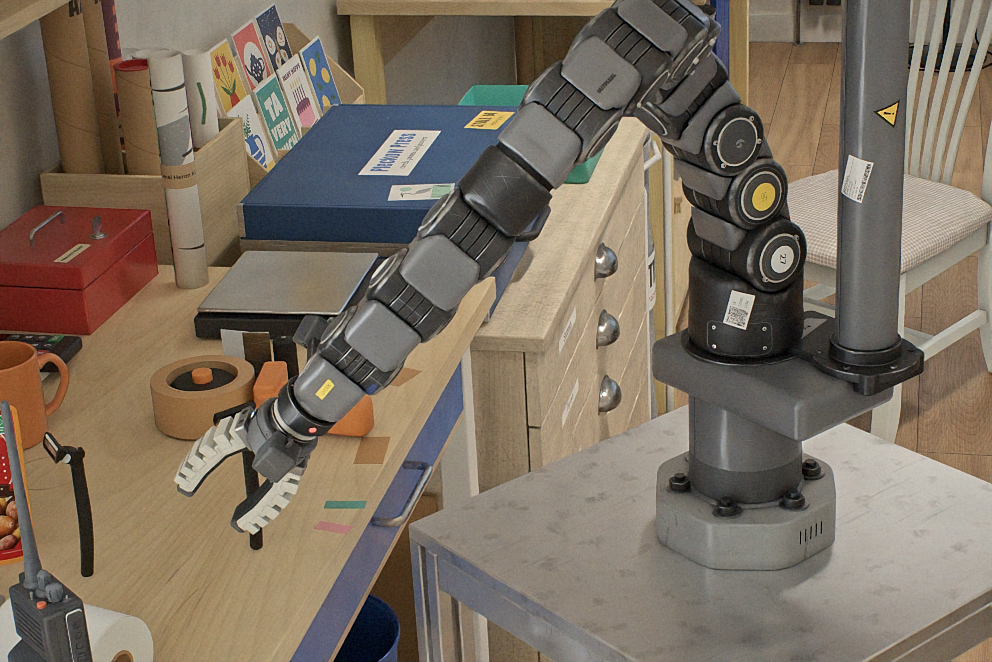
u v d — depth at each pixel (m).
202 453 1.349
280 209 2.422
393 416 1.964
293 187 2.487
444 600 1.719
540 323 2.426
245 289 2.211
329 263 2.276
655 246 3.817
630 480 1.772
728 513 1.604
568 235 2.720
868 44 1.426
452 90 4.770
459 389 2.292
